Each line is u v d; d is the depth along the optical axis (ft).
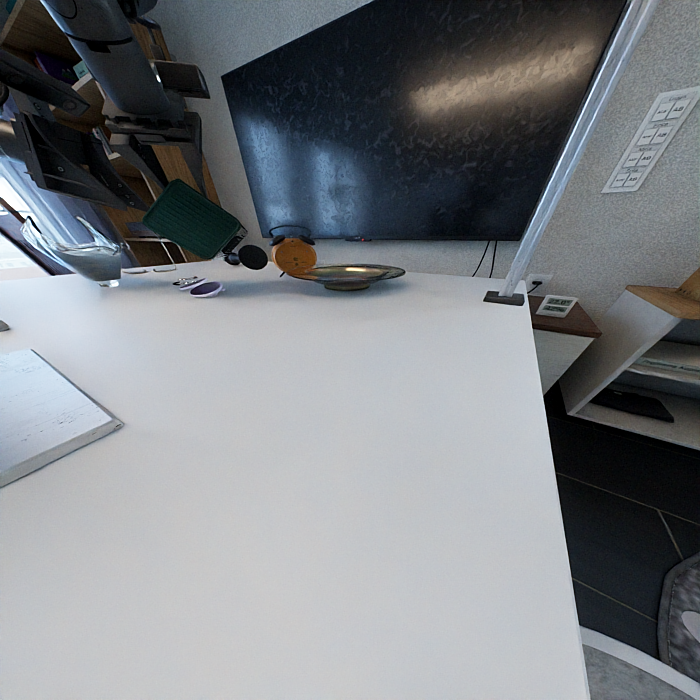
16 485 0.372
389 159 3.023
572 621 0.240
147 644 0.228
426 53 2.345
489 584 0.265
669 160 2.169
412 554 0.290
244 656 0.221
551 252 2.970
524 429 0.472
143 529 0.316
